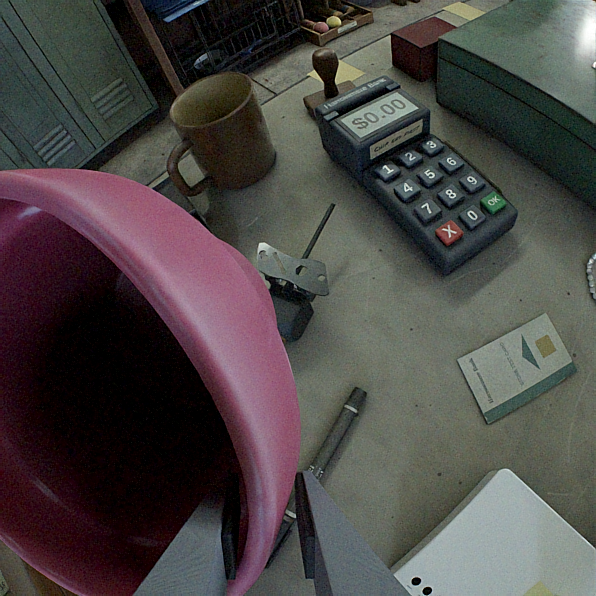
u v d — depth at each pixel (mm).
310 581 238
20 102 1140
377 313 320
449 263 298
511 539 204
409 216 318
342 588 52
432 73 425
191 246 82
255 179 393
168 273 68
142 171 1540
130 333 198
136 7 1094
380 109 339
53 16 995
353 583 54
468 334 298
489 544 206
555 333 282
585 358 269
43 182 66
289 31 1765
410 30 403
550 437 251
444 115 400
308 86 457
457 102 379
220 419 186
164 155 1555
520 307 299
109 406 180
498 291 308
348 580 55
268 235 370
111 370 192
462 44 319
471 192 314
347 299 329
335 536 70
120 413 181
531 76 288
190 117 372
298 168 399
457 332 301
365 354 307
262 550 75
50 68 1138
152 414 191
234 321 79
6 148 1219
